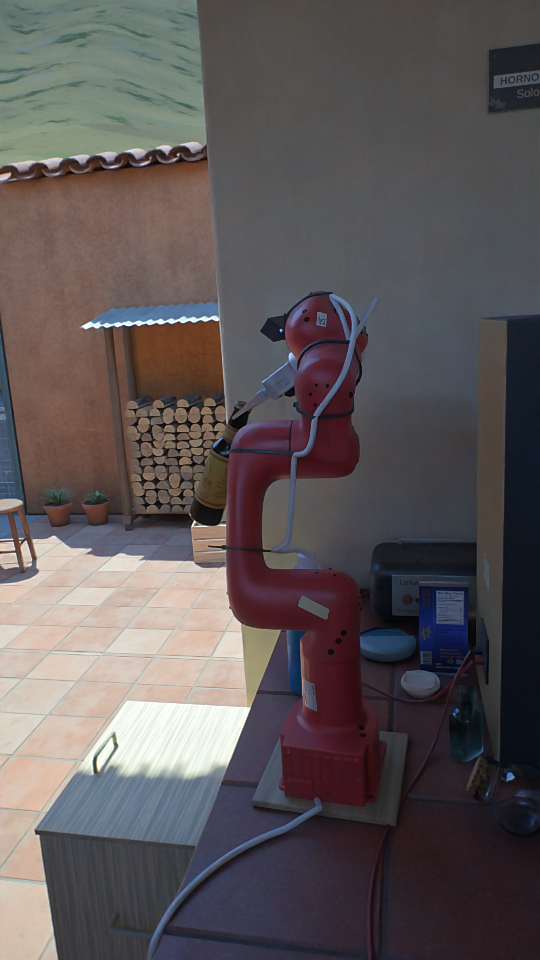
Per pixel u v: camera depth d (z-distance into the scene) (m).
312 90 1.378
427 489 1.514
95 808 1.330
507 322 0.781
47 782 2.476
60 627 3.776
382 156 1.380
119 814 1.309
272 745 1.019
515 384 0.793
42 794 2.413
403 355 1.459
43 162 5.319
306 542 1.596
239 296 1.498
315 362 0.860
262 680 1.205
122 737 1.556
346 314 1.053
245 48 1.384
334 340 0.922
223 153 1.437
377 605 1.378
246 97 1.404
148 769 1.438
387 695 1.131
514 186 1.347
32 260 5.634
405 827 0.841
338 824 0.852
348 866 0.786
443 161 1.361
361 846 0.815
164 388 5.663
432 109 1.344
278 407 1.537
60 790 2.429
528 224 1.357
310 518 1.581
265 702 1.135
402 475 1.517
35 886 2.012
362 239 1.423
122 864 1.265
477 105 1.328
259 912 0.732
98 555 4.954
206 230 5.310
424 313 1.432
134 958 1.311
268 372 1.523
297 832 0.843
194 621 3.752
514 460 0.813
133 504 5.490
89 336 5.687
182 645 3.477
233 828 0.856
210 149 1.443
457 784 0.911
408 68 1.336
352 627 0.872
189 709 1.654
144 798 1.350
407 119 1.356
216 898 0.753
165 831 1.258
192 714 1.632
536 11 1.275
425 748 0.991
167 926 0.723
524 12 1.279
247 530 0.896
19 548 4.647
